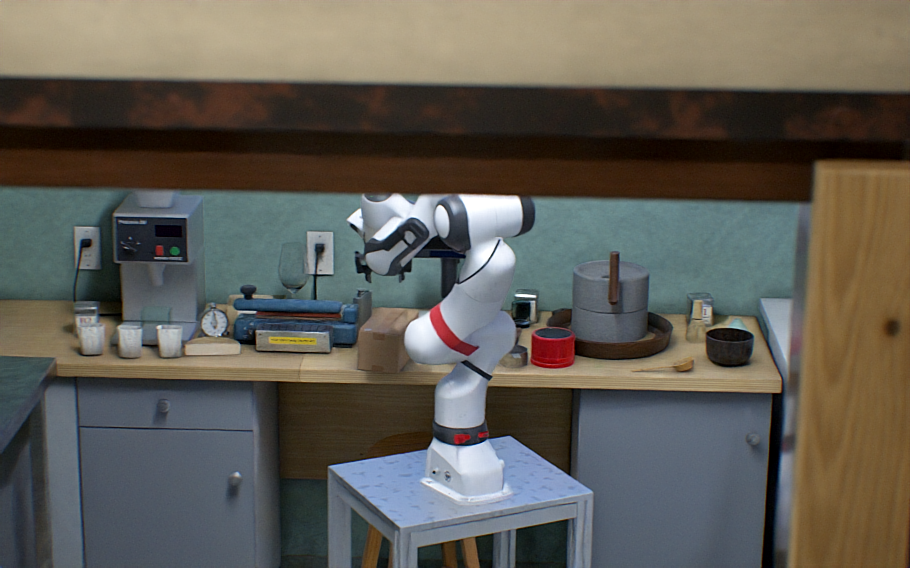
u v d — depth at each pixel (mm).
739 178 1516
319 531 5554
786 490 1682
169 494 4986
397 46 1510
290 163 1527
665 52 1502
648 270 5295
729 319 5276
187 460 4957
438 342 4182
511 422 5405
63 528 5019
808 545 1558
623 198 1526
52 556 4946
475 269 4043
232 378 4851
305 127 1487
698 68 1505
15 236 5343
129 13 1511
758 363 4914
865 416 1525
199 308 5146
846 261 1490
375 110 1481
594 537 4970
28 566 5053
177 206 5040
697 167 1515
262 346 4948
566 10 1496
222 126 1490
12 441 4956
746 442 4880
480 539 5541
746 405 4852
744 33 1496
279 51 1515
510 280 4071
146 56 1520
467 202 4010
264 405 5133
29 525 5020
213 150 1527
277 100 1482
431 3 1499
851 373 1515
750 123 1472
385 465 4437
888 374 1514
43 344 5003
